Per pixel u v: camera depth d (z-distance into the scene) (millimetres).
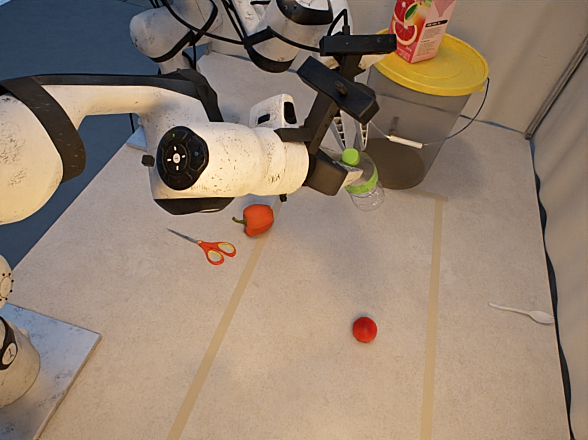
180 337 979
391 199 1348
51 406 840
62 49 3150
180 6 1133
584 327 1012
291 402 915
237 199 1272
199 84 555
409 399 949
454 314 1104
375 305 1094
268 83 1685
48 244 1096
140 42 1104
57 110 412
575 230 1173
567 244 1198
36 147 388
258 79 1695
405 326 1065
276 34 797
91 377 900
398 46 1163
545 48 1457
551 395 994
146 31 1087
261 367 956
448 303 1123
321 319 1050
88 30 3361
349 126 1567
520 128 1666
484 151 1566
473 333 1075
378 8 1507
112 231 1145
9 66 2942
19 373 828
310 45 849
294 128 559
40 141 393
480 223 1326
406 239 1249
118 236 1137
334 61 813
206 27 1166
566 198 1285
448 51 1226
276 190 561
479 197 1403
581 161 1258
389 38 720
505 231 1317
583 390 963
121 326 979
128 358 934
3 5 3453
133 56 3200
